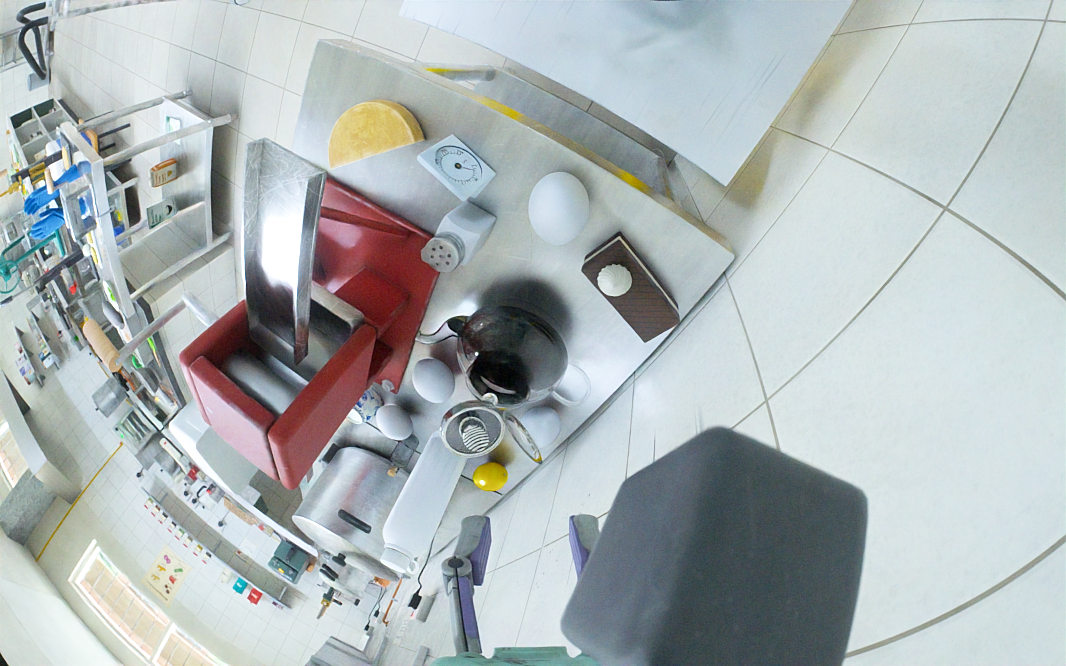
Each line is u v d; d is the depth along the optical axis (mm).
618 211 417
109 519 1523
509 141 399
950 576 70
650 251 434
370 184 460
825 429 195
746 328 344
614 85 313
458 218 408
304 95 403
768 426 249
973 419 98
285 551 2261
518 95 900
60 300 1807
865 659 79
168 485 2197
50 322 1931
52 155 542
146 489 2003
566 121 916
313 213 260
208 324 383
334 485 727
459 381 622
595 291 478
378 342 586
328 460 814
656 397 451
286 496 2925
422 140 405
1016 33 74
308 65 1105
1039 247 78
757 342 316
